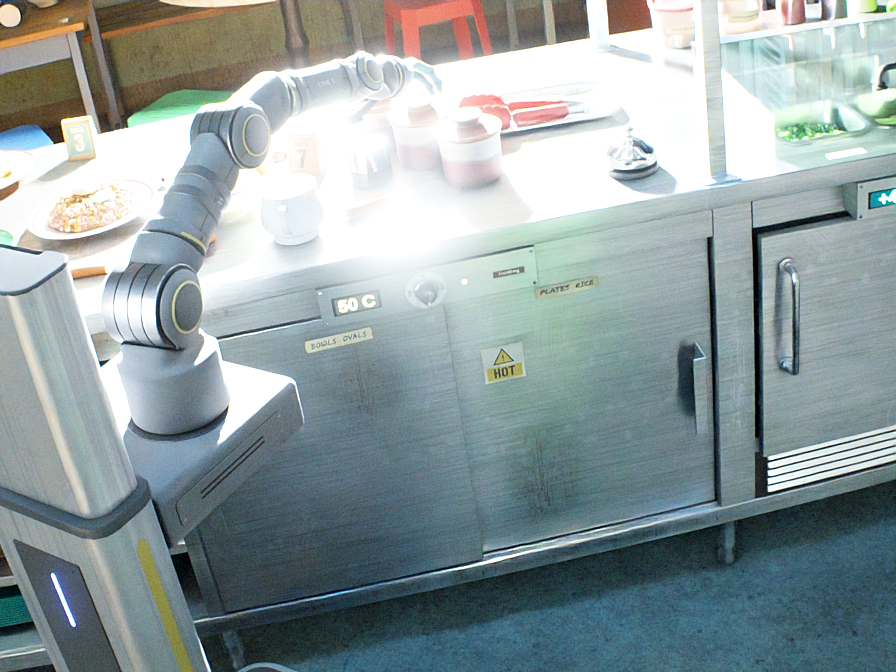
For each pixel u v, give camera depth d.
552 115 2.340
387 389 2.246
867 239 2.228
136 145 2.548
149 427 1.676
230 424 1.683
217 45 5.264
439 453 2.331
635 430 2.402
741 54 2.438
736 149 2.176
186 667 1.638
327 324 2.091
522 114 2.325
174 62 5.268
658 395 2.371
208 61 5.291
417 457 2.327
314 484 2.320
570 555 2.497
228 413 1.702
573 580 2.671
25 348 1.369
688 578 2.626
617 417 2.380
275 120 1.792
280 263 2.045
